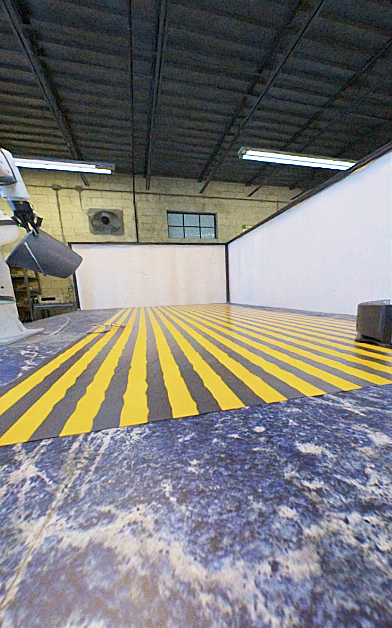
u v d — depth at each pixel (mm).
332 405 174
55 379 250
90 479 113
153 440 141
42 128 2788
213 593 68
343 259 730
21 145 3113
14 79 2172
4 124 2697
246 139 3129
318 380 220
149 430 151
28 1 1588
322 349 330
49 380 248
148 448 133
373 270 633
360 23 1812
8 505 100
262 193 4543
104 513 95
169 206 4160
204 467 117
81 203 3812
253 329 518
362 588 68
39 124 2748
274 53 2001
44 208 3697
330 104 2554
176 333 504
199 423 157
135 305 1594
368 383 209
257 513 92
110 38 1835
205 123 2803
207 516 92
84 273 1494
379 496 98
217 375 244
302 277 924
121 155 3420
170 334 495
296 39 1670
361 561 75
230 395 196
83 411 178
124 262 1535
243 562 76
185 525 89
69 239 3855
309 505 95
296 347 346
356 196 670
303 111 2701
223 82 2286
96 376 254
